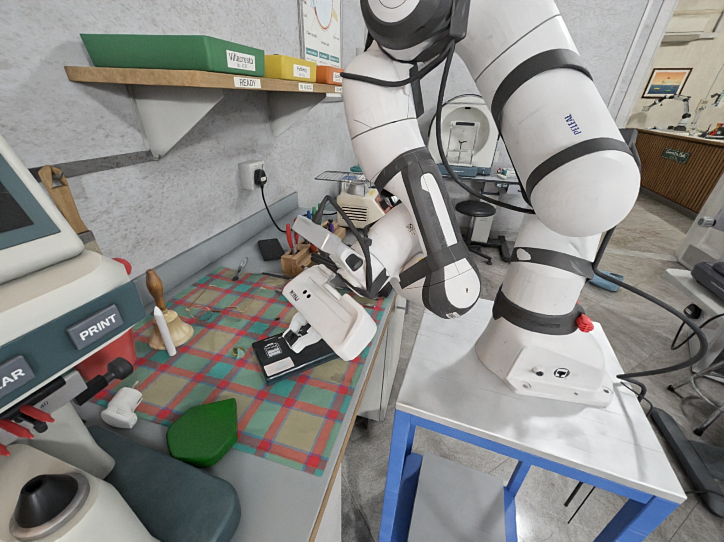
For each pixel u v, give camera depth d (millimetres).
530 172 399
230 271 909
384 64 451
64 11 539
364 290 491
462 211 2722
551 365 521
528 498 1220
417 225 465
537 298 485
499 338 554
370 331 465
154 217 759
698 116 5170
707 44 5235
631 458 442
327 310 493
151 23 681
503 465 1325
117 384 555
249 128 1046
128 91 654
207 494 365
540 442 457
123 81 528
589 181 337
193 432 458
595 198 338
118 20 619
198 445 442
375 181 501
